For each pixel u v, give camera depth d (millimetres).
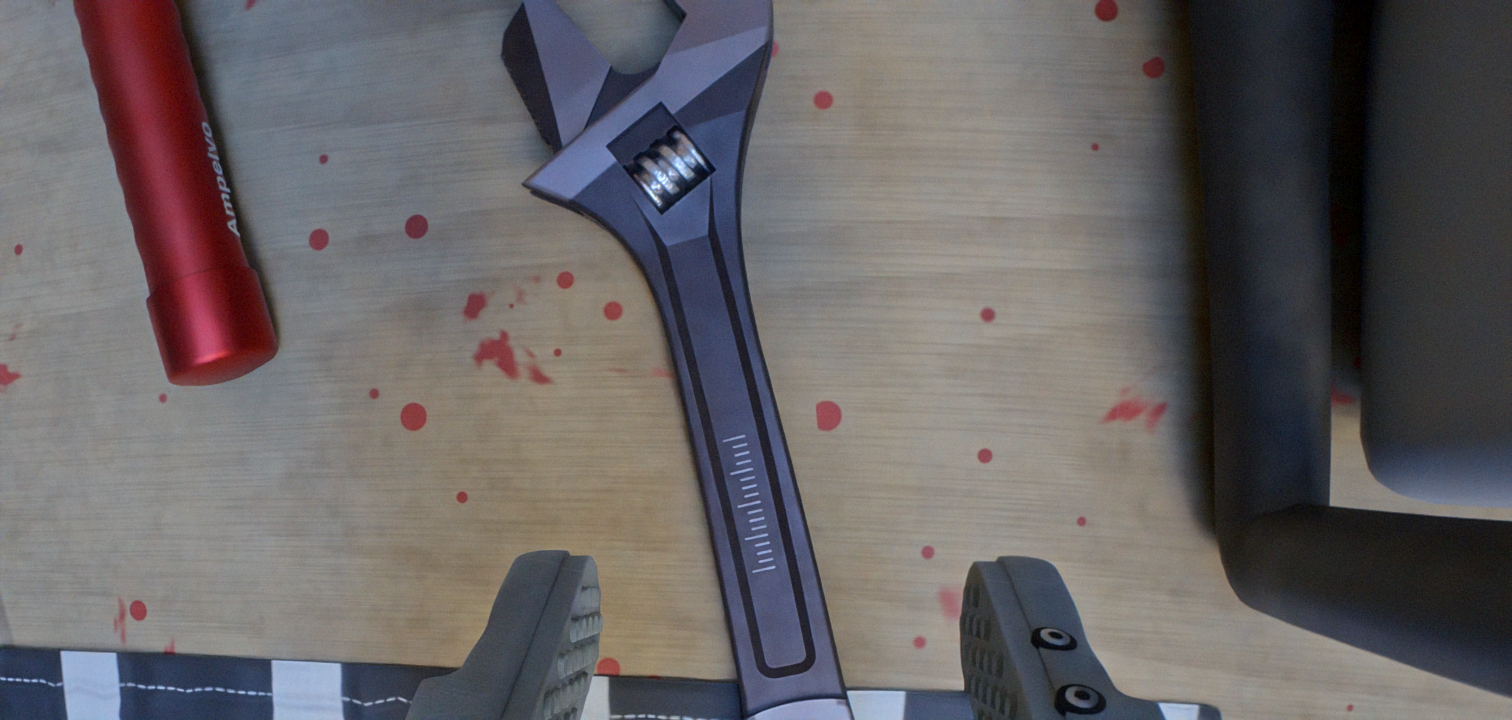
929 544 188
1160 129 156
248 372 210
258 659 234
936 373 180
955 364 179
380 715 229
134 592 240
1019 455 179
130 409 228
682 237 179
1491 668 93
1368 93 131
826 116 173
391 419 212
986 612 115
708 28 165
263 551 228
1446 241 117
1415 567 105
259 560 229
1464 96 112
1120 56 155
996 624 110
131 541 237
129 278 220
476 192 195
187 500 230
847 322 182
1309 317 141
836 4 167
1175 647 179
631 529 204
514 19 177
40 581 247
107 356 227
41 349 231
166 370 201
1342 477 161
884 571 192
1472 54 111
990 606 113
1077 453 176
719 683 206
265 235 209
